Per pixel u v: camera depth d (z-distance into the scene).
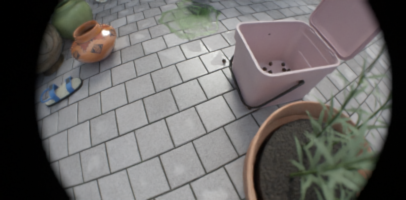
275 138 0.223
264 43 0.476
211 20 0.723
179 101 0.472
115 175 0.342
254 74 0.323
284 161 0.201
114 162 0.360
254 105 0.428
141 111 0.447
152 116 0.440
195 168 0.367
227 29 0.692
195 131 0.421
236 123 0.438
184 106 0.463
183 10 0.773
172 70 0.539
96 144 0.383
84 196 0.297
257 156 0.381
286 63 0.564
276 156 0.206
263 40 0.463
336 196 0.168
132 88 0.492
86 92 0.476
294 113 0.260
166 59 0.569
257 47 0.485
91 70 0.533
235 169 0.369
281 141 0.218
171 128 0.423
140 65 0.550
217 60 0.572
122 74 0.525
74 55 0.453
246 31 0.419
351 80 0.548
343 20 0.318
